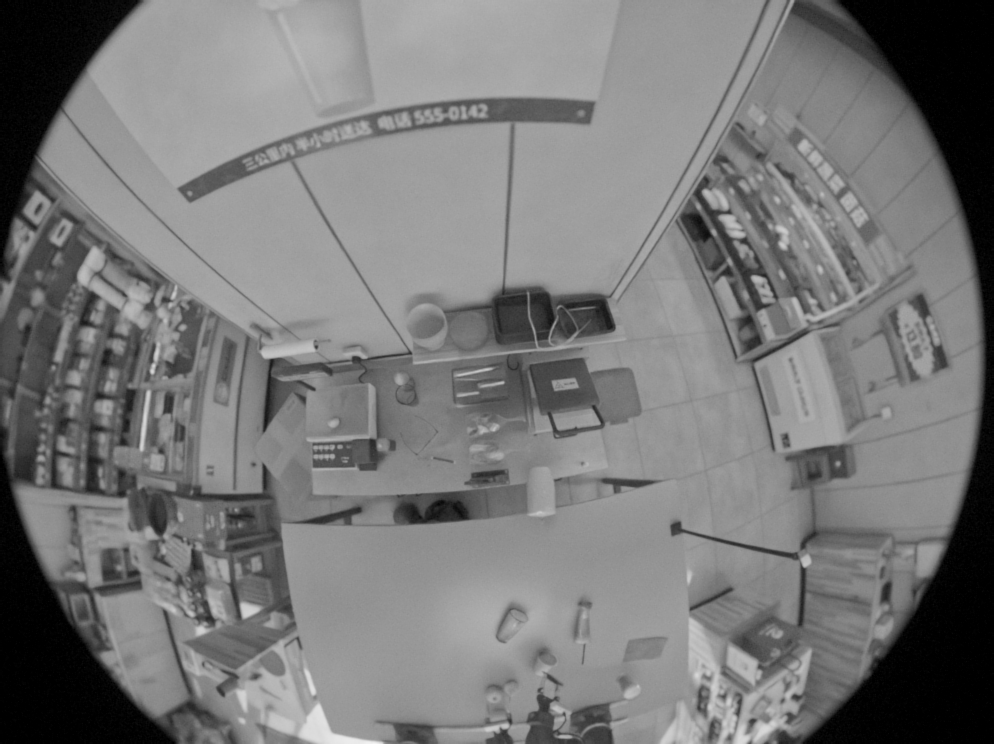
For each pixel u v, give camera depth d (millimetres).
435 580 1051
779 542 1680
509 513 1938
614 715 742
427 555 1091
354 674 847
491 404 1359
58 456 830
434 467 1261
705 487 1937
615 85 357
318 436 1189
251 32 182
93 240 1316
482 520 1146
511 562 1081
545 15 249
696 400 2194
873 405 1210
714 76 301
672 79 328
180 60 158
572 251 797
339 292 839
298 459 1564
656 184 567
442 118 405
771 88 1464
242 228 522
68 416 991
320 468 1197
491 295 977
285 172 434
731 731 576
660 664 841
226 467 1535
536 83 357
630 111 402
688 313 2483
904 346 896
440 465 1264
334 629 936
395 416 1340
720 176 2410
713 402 2182
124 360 1725
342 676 836
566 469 1252
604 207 641
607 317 988
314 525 1117
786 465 1933
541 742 474
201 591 999
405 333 1161
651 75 329
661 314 2476
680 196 598
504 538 1118
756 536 1737
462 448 1290
